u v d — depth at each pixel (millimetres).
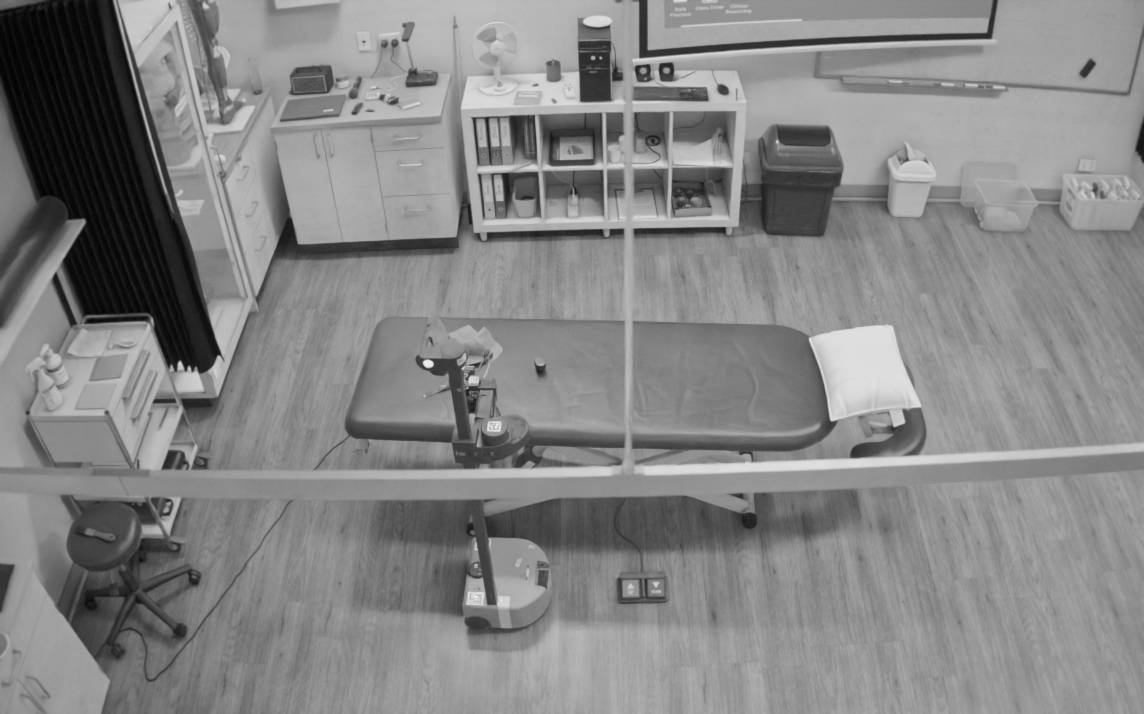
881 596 3830
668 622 3799
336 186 5295
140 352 3816
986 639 3636
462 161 5783
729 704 3515
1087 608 3693
